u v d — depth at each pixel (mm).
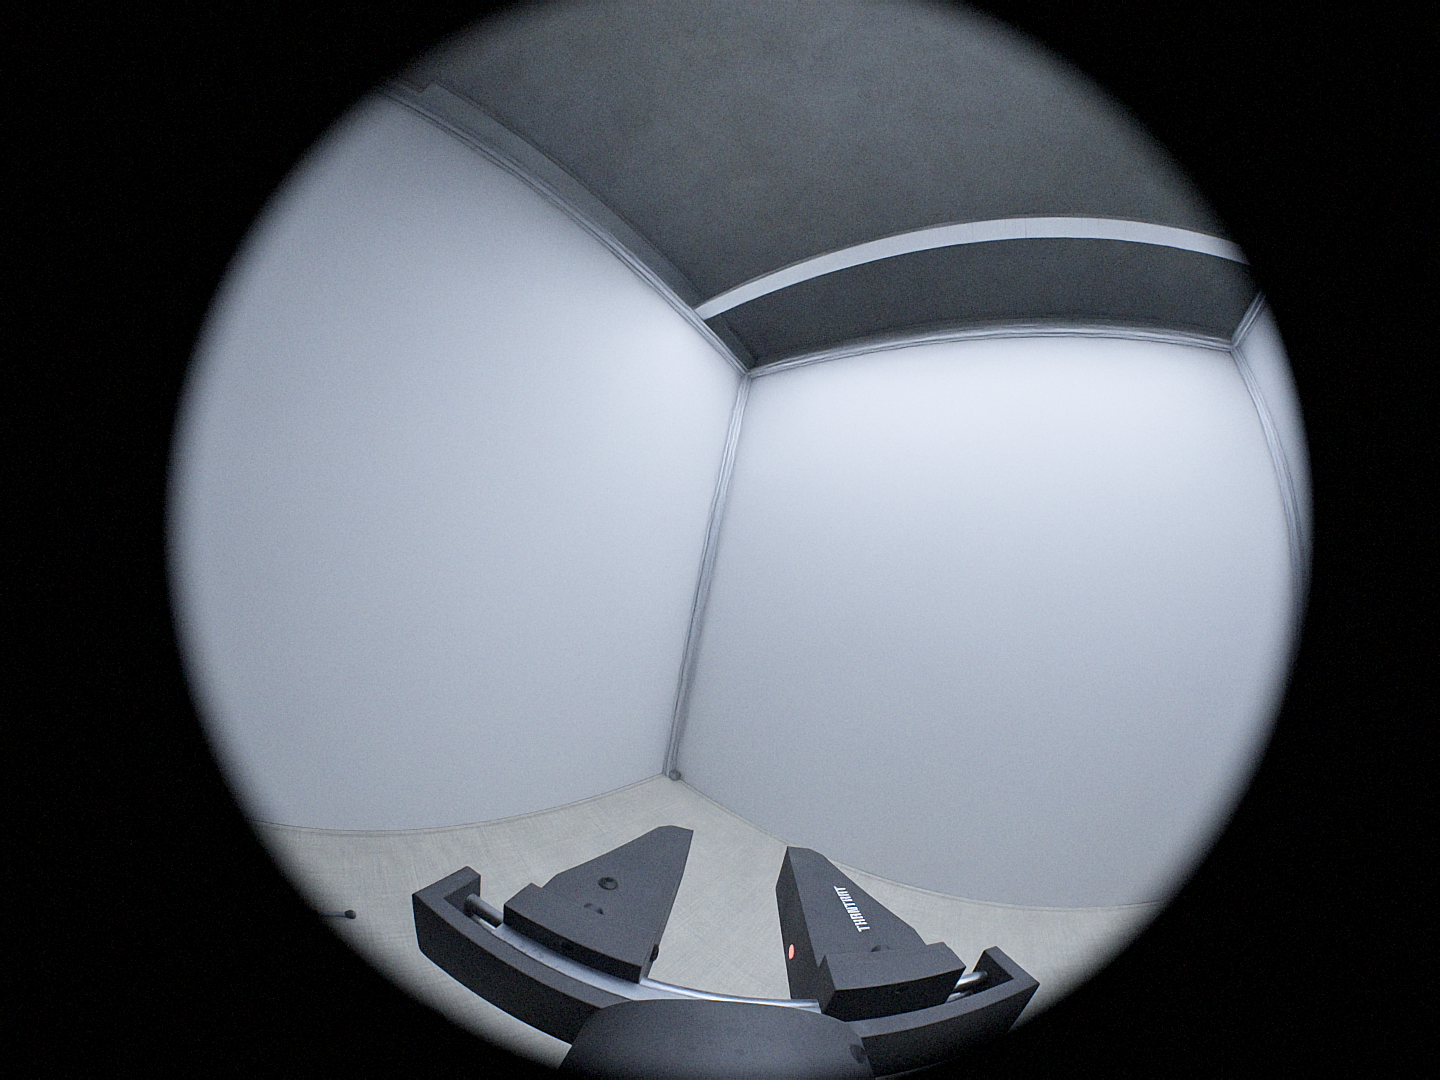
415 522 242
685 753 554
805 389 636
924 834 279
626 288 446
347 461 170
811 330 1355
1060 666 260
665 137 516
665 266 1067
